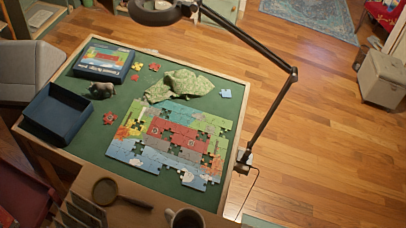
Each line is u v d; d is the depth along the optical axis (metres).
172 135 1.015
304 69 2.657
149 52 1.291
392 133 2.255
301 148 2.023
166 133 1.017
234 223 0.692
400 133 2.270
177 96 1.141
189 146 0.987
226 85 1.223
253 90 2.359
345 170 1.937
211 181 0.914
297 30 3.131
